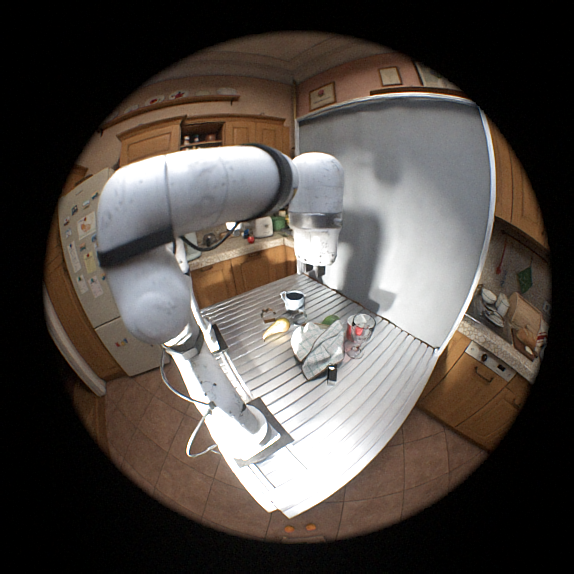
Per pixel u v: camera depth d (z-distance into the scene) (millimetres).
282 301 964
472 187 293
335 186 196
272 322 819
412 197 514
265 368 598
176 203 93
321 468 282
